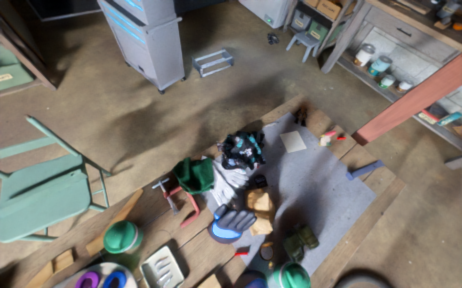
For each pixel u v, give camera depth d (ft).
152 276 2.039
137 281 2.034
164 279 2.037
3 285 1.887
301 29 9.020
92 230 2.196
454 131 6.657
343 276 4.568
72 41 7.584
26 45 6.135
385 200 2.809
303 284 1.762
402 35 5.866
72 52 7.280
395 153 6.623
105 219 2.265
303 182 2.797
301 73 8.250
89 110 6.074
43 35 7.552
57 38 7.564
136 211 2.346
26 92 6.142
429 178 6.261
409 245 5.117
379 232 5.191
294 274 1.802
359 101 7.769
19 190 3.398
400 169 6.309
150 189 2.498
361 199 2.767
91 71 6.914
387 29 6.068
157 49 5.355
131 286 1.951
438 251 5.132
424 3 6.041
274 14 9.173
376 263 4.798
